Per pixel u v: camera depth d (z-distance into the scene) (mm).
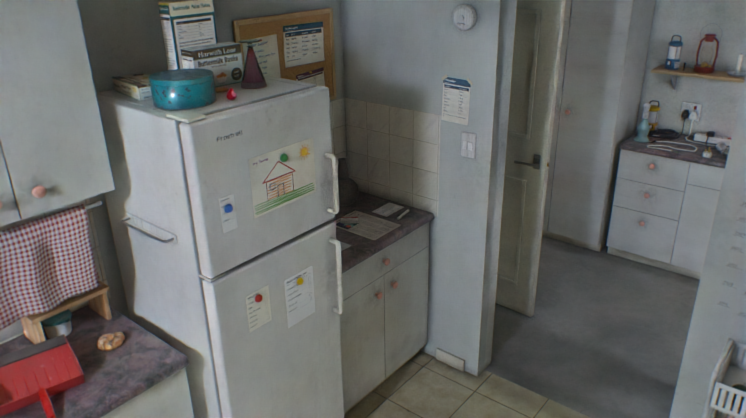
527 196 3566
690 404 2590
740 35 3974
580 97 4263
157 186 1984
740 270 2292
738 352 2344
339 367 2650
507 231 3737
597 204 4436
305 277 2326
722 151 3960
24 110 1748
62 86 1815
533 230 3611
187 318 2148
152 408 2048
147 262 2207
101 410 1863
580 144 4373
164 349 2123
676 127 4401
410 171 3163
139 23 2290
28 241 1879
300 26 2904
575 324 3758
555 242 4769
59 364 1994
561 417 3034
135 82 2053
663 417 3023
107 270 2431
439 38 2799
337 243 2363
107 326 2256
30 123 1769
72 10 1785
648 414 3043
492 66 2674
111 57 2237
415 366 3414
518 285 3809
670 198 4120
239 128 1907
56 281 1993
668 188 4114
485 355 3346
